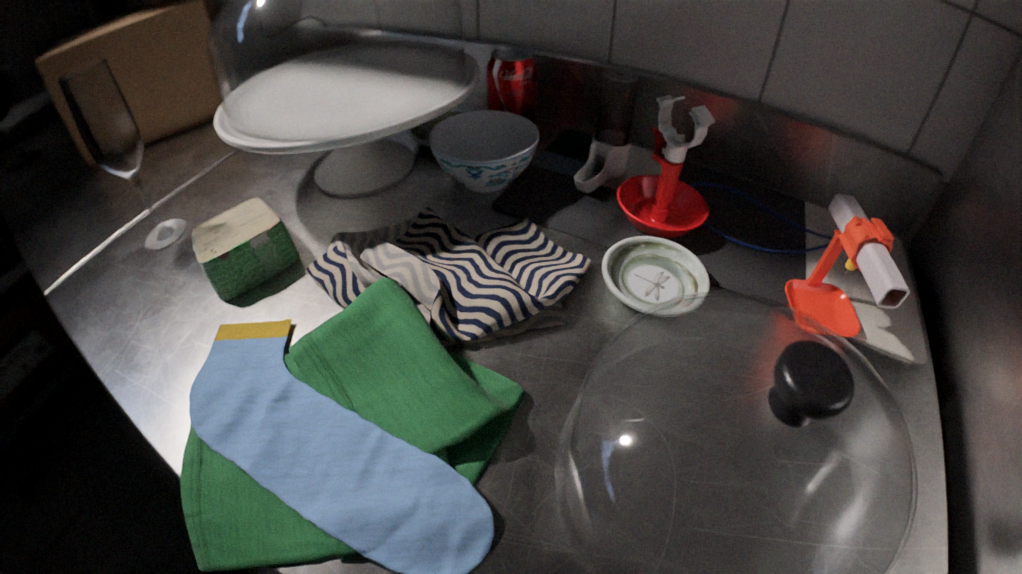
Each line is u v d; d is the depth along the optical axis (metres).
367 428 0.275
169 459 0.259
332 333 0.311
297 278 0.394
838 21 0.379
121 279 0.384
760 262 0.420
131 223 0.455
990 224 0.311
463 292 0.353
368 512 0.234
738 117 0.492
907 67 0.367
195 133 0.624
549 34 0.553
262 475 0.252
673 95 0.514
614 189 0.499
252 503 0.242
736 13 0.430
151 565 0.842
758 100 0.485
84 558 0.802
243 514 0.236
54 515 0.860
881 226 0.292
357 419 0.279
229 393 0.294
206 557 0.222
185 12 0.518
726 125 0.506
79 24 0.980
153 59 0.532
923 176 0.411
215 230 0.409
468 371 0.316
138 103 0.558
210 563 0.219
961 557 0.211
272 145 0.340
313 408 0.284
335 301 0.375
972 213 0.347
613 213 0.467
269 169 0.532
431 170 0.525
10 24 0.769
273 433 0.271
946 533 0.223
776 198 0.504
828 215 0.485
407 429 0.277
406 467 0.258
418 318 0.306
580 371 0.333
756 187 0.519
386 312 0.308
